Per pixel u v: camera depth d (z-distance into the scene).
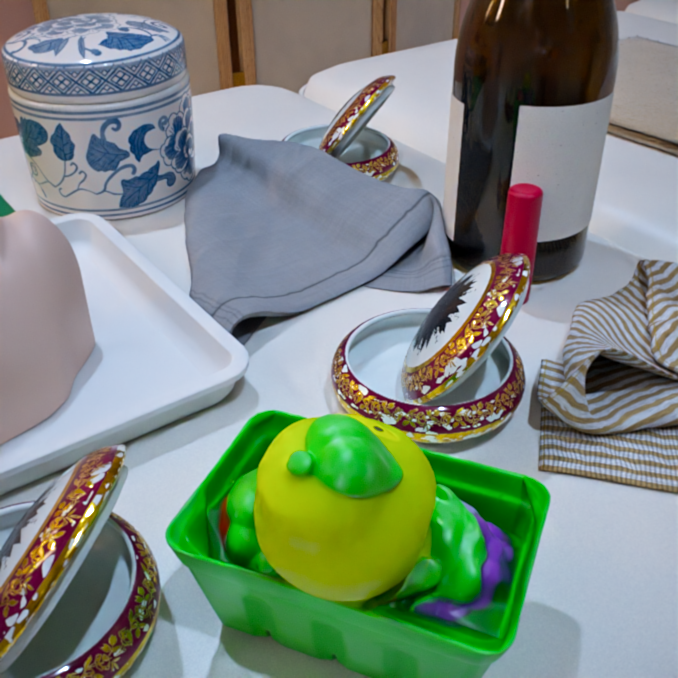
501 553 0.261
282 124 0.714
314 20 1.946
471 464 0.295
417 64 0.856
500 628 0.249
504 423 0.388
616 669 0.284
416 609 0.250
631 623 0.299
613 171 0.631
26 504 0.311
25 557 0.237
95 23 0.543
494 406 0.363
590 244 0.538
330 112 0.747
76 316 0.410
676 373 0.409
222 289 0.450
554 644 0.292
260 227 0.529
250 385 0.413
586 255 0.524
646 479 0.355
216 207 0.541
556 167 0.447
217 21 1.809
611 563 0.321
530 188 0.442
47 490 0.267
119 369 0.421
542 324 0.457
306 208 0.538
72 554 0.233
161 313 0.456
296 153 0.560
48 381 0.384
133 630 0.271
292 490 0.213
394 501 0.222
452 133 0.473
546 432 0.380
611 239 0.588
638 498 0.349
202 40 1.831
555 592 0.310
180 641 0.293
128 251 0.484
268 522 0.223
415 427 0.358
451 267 0.488
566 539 0.331
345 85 0.814
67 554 0.232
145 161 0.547
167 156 0.558
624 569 0.319
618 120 0.681
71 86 0.508
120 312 0.465
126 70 0.511
